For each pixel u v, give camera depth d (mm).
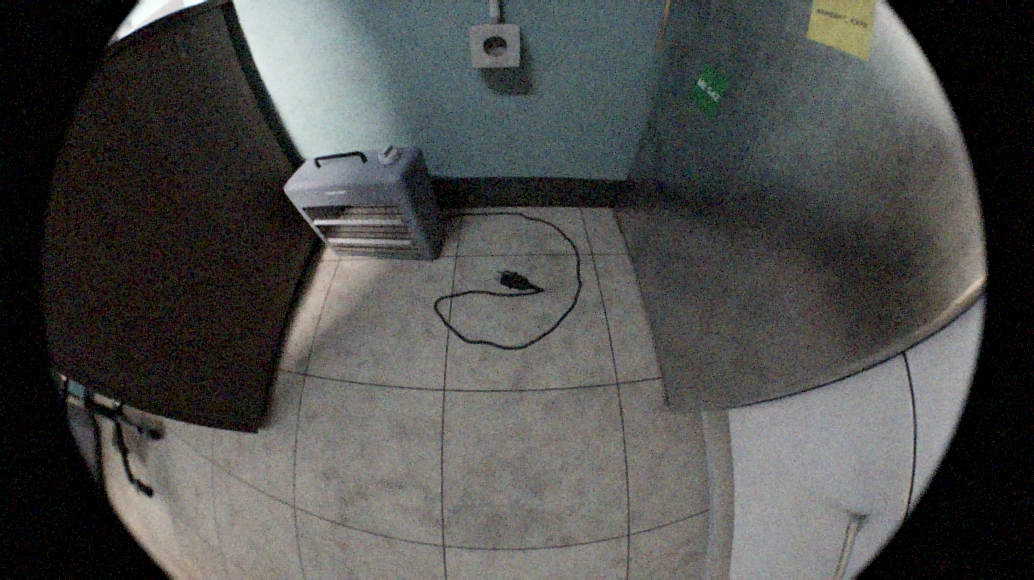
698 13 195
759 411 225
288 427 384
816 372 135
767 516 134
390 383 463
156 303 172
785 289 187
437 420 427
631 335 521
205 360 260
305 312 543
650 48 338
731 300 273
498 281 597
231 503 228
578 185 665
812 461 117
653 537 277
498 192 685
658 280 464
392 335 520
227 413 276
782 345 185
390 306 559
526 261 628
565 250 647
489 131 524
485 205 726
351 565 225
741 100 201
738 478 217
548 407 444
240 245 370
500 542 295
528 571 256
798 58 98
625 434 407
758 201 217
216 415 248
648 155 460
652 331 524
